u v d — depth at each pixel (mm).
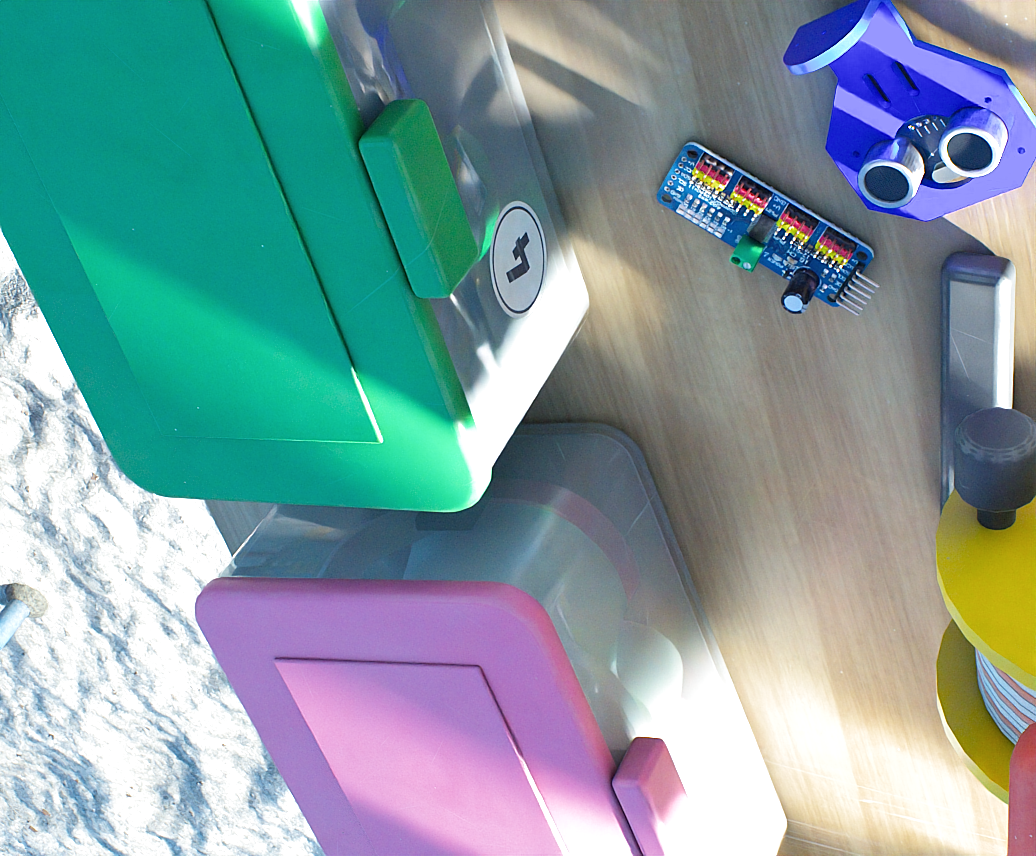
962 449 563
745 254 646
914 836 795
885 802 790
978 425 566
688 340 690
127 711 2346
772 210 641
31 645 2341
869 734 771
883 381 669
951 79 585
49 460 2125
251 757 2306
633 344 700
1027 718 568
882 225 633
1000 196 611
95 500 2135
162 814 2449
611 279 687
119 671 2304
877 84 604
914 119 602
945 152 590
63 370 2030
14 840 2620
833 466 699
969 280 618
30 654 2353
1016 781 478
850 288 644
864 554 717
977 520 583
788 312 667
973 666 607
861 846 810
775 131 627
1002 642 549
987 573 568
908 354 658
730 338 683
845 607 736
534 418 739
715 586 755
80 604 2256
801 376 681
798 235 639
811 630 750
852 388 675
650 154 650
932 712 751
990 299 619
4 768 2524
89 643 2294
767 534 729
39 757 2478
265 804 2352
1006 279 615
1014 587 563
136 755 2394
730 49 616
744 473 716
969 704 597
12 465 2154
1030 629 551
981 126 582
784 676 769
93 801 2491
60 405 2064
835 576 729
